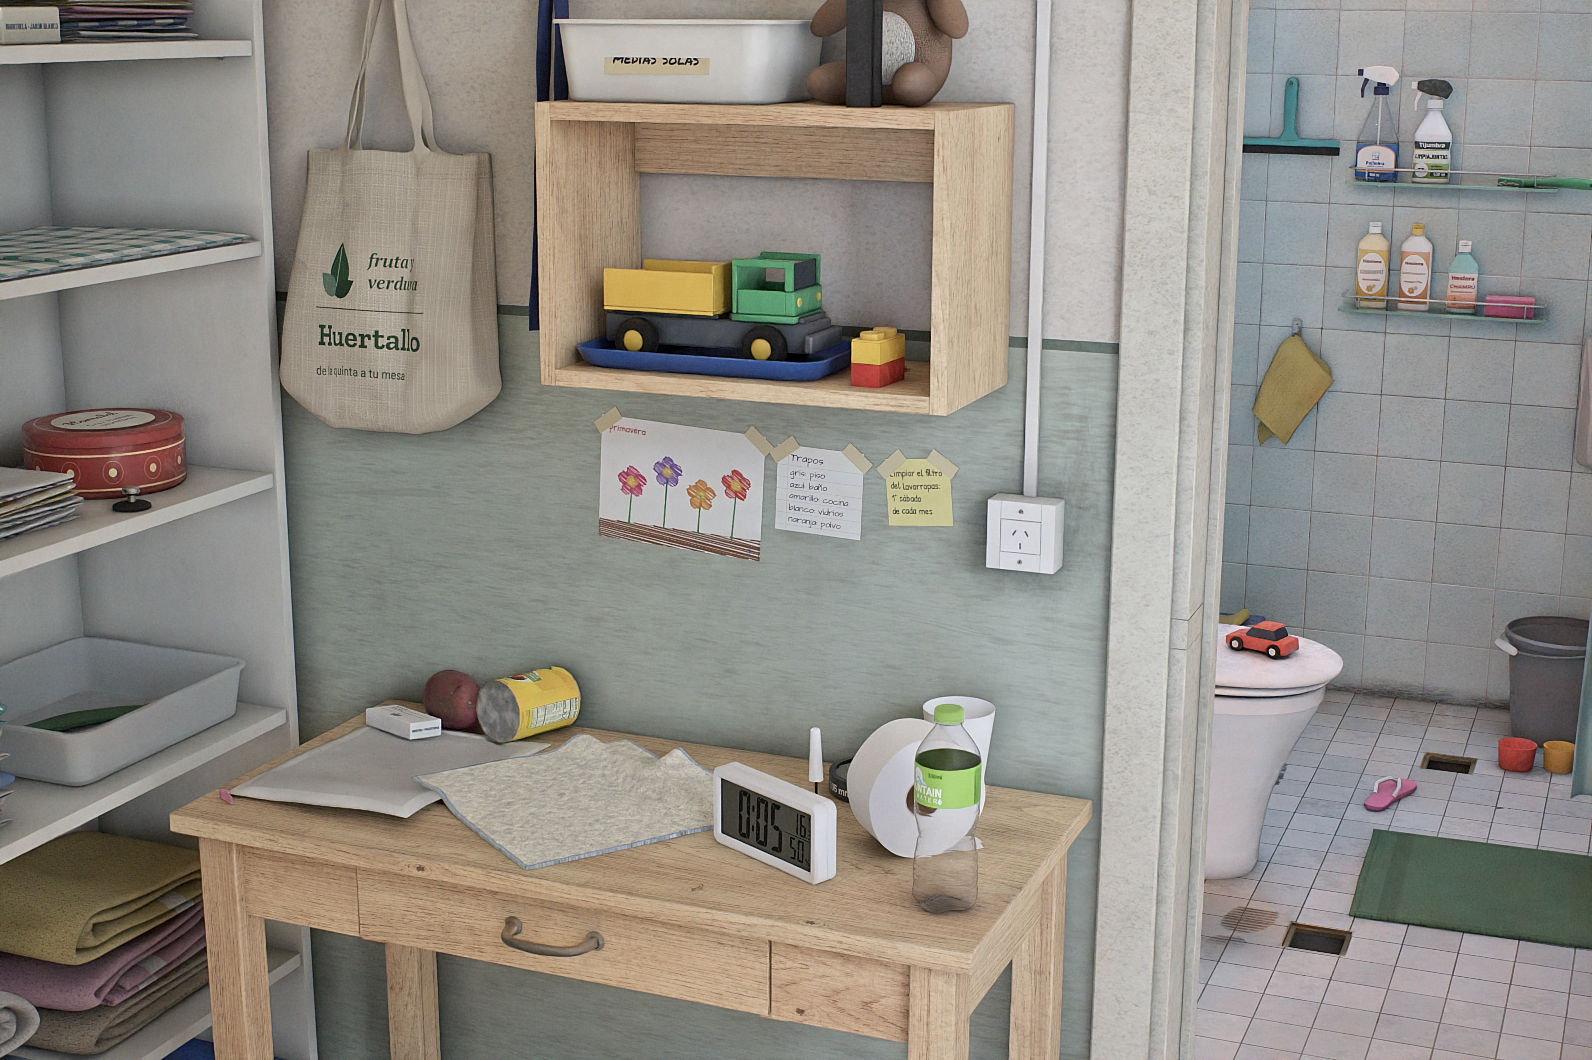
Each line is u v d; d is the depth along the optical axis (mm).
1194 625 2337
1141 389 2251
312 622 2751
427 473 2634
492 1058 2793
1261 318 5244
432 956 2744
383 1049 2861
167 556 2761
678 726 2575
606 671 2597
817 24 2203
